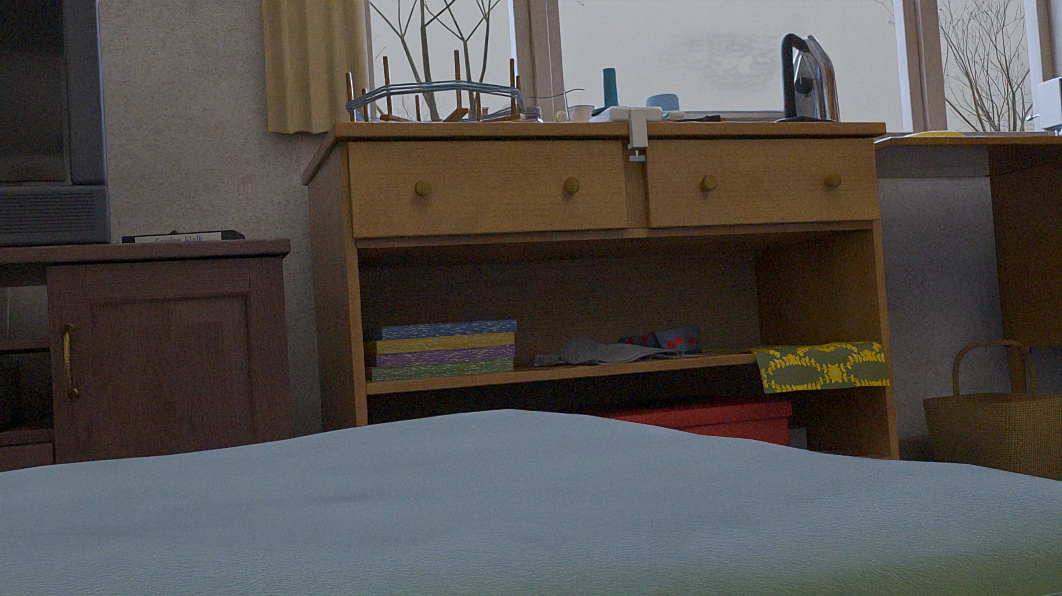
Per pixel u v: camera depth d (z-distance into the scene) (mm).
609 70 1958
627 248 2152
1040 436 2365
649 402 2264
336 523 270
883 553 210
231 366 1702
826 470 298
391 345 1892
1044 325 2596
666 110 2337
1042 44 3075
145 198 2187
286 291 2266
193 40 2235
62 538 248
